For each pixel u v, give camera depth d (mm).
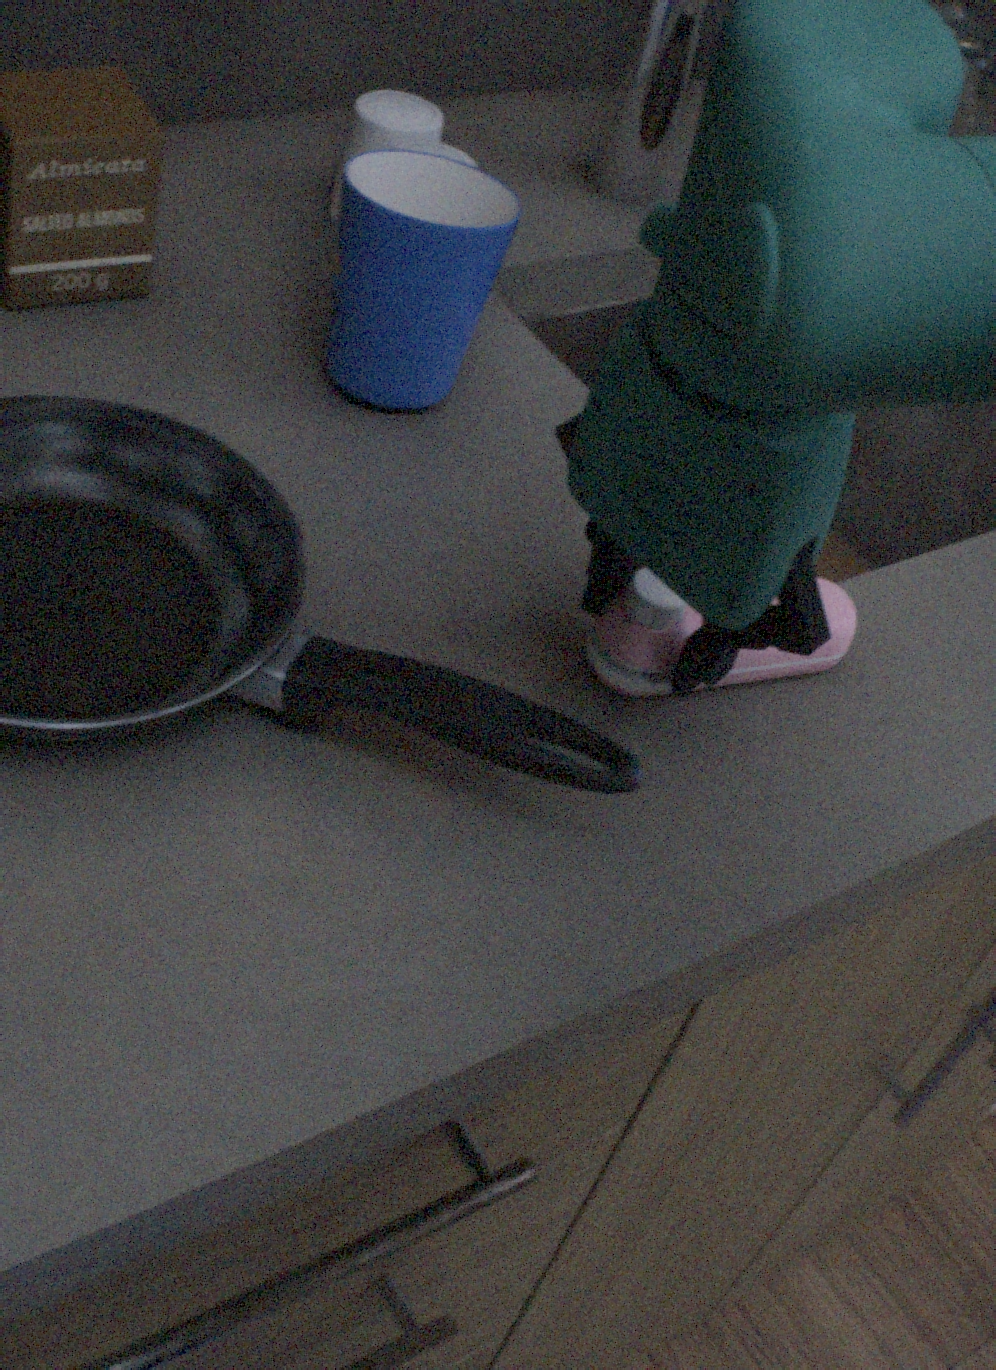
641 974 602
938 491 1121
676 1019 713
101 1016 542
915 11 453
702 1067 790
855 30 442
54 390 783
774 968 741
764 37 442
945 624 793
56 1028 535
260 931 581
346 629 703
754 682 732
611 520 633
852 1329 1493
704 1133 885
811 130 414
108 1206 494
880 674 755
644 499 610
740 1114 900
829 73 434
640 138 1013
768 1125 958
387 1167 644
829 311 397
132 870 589
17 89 793
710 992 648
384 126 898
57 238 804
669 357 540
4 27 889
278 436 791
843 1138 1117
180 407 793
